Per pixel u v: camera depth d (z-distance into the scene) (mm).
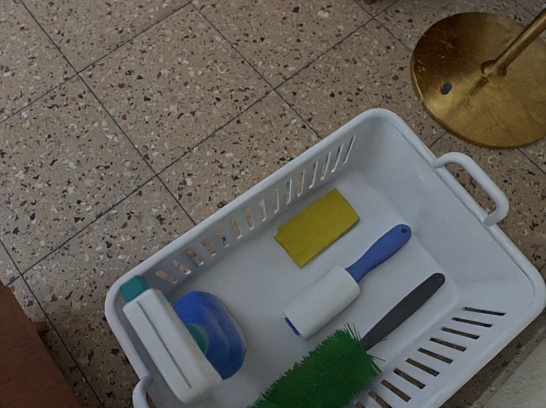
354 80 593
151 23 624
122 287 230
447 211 434
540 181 543
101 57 603
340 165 515
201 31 619
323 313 435
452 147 559
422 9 637
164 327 222
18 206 527
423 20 630
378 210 526
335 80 592
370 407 398
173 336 221
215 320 348
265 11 633
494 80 568
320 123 569
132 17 627
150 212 525
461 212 415
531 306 367
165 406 337
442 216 446
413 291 474
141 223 521
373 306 487
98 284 495
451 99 566
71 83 588
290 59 604
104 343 473
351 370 421
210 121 569
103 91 584
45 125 565
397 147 449
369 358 412
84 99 579
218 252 482
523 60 586
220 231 518
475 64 579
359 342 425
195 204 529
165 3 637
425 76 580
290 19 628
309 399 390
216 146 556
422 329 477
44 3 636
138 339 376
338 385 398
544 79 578
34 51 606
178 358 218
